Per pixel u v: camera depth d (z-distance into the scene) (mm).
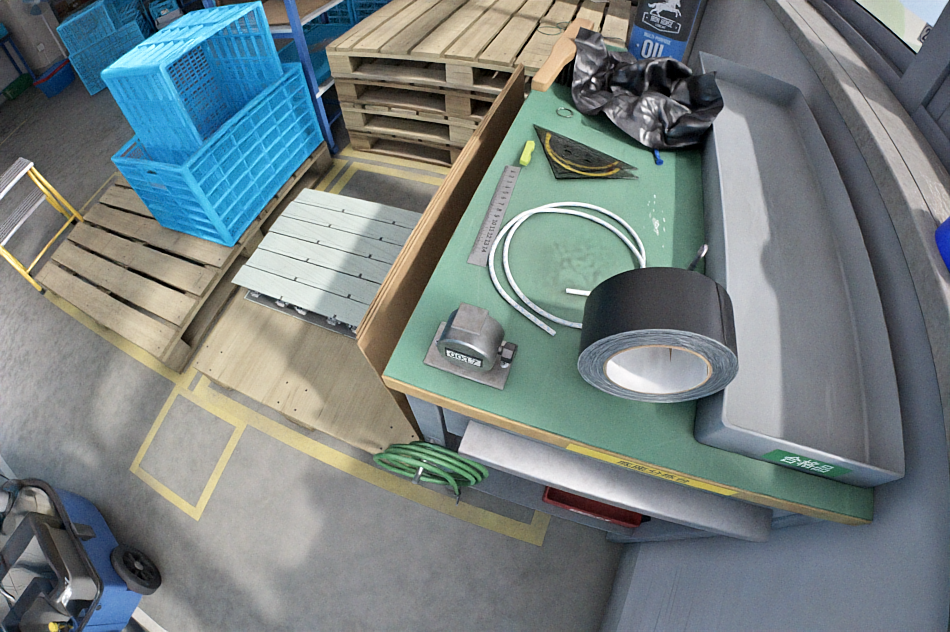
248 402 1173
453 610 888
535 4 1503
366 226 1220
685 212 442
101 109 2386
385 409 1031
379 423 1013
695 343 237
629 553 891
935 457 215
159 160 1223
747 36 924
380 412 1027
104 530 847
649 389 312
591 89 563
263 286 1120
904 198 278
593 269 400
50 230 1667
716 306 242
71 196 1804
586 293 380
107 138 2101
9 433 1084
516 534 980
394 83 1391
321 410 1031
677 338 238
